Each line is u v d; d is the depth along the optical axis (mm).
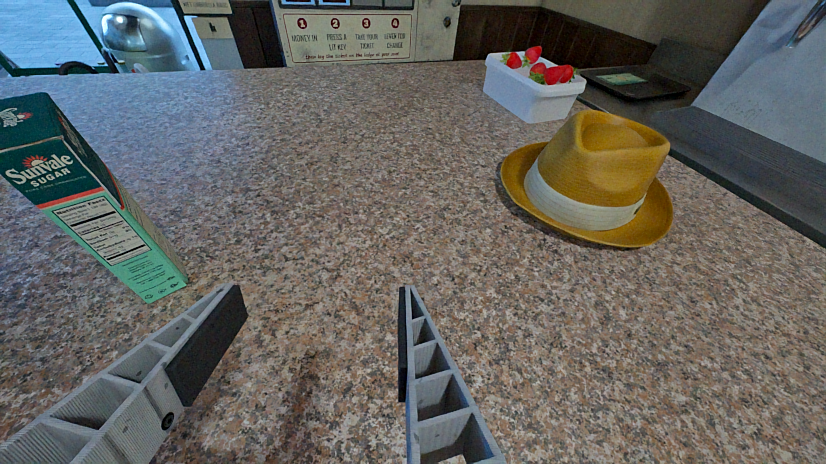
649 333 322
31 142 185
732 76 695
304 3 853
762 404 279
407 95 717
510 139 603
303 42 926
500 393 268
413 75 814
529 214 423
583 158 378
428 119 637
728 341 323
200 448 225
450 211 435
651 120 737
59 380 249
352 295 326
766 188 571
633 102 835
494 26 1496
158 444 65
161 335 75
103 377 63
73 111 548
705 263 402
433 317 315
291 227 389
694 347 314
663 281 374
